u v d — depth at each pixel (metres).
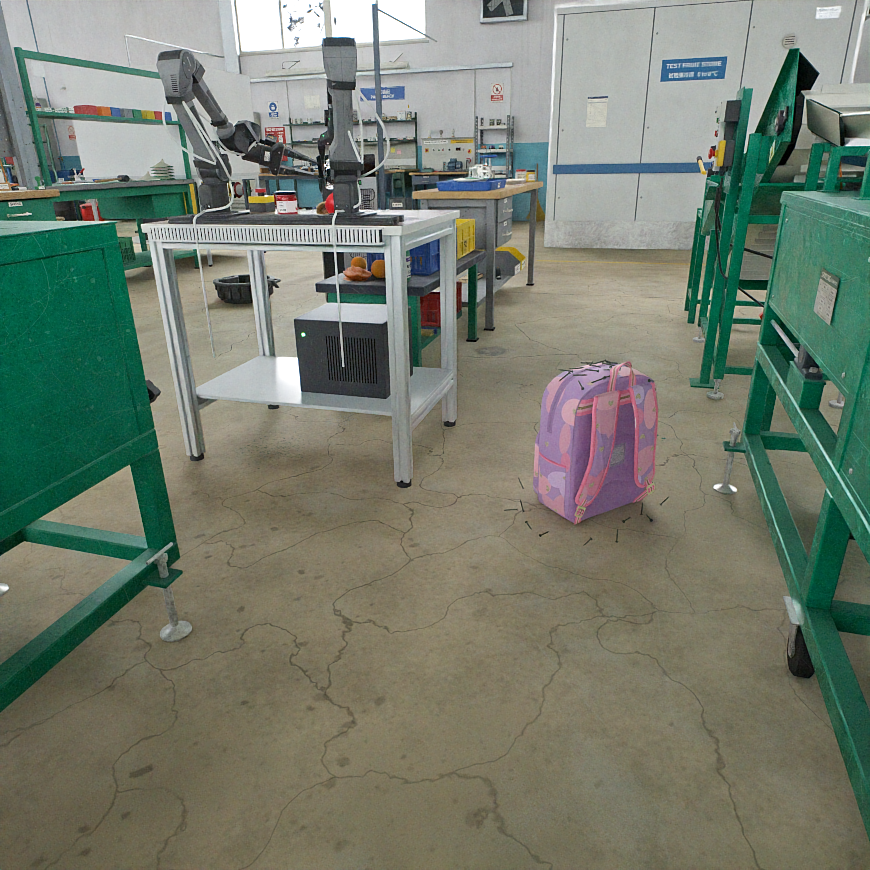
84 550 1.540
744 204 2.509
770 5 6.280
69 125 12.865
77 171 12.802
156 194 6.052
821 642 1.149
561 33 6.871
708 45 6.541
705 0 6.412
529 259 5.334
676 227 7.241
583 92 7.016
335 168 1.787
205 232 1.918
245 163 7.138
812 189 2.007
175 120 6.267
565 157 7.306
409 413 2.023
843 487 1.093
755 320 3.548
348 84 1.634
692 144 6.902
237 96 6.882
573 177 7.359
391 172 9.202
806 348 1.414
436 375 2.406
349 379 2.189
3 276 1.025
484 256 3.602
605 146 7.149
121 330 1.271
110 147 6.577
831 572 1.199
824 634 1.168
